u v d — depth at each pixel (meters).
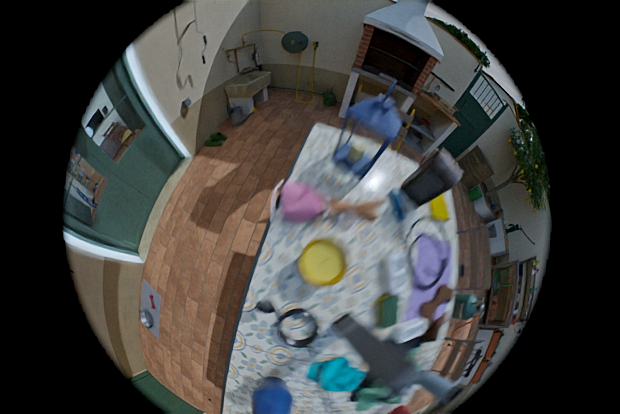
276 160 1.343
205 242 0.992
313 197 0.358
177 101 0.698
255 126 1.520
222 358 0.637
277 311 0.287
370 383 0.202
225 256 0.980
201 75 0.750
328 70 1.473
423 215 0.436
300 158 0.456
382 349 0.127
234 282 0.919
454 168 0.257
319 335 0.277
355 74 1.098
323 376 0.200
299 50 1.118
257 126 1.522
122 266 0.472
